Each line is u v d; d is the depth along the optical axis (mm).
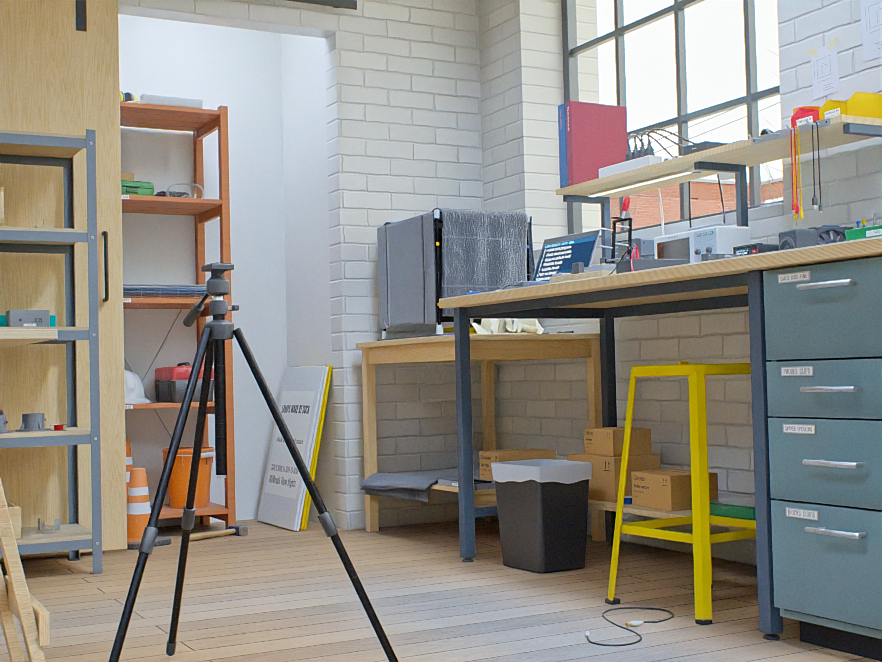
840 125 3235
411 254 4750
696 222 4136
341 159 5090
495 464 3995
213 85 5513
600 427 4544
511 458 4461
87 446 4478
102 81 4557
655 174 3973
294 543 4673
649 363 4371
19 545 3936
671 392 4263
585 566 3950
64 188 4430
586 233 4142
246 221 5563
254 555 4381
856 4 3512
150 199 4946
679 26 4554
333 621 3161
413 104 5263
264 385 2490
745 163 3802
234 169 5545
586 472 3906
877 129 3250
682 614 3140
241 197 5556
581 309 4361
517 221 4726
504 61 5243
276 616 3247
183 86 5446
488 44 5362
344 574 3910
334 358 5140
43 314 4062
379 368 5136
